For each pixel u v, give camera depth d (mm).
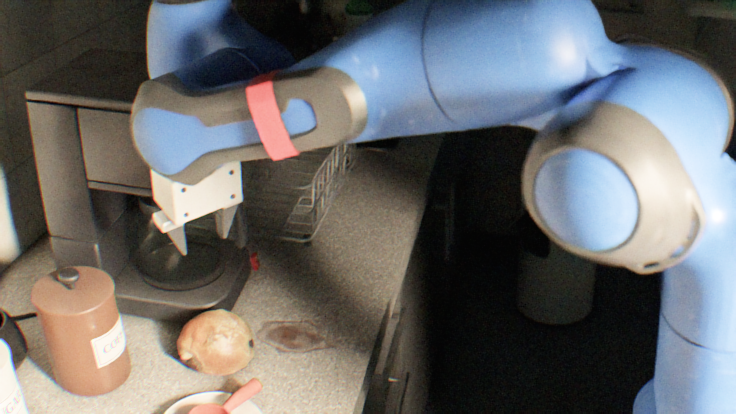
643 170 459
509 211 2855
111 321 791
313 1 2646
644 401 676
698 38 2658
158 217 768
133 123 609
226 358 860
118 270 960
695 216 480
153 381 827
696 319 517
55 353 751
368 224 1293
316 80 557
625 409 2090
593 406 2094
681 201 473
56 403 744
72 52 1180
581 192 462
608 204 459
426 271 1791
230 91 579
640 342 2413
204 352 852
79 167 875
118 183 885
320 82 556
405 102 568
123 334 824
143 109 601
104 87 891
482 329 2410
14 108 1010
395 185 1444
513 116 564
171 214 760
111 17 1313
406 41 565
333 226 1270
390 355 1115
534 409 2061
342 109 556
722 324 508
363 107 563
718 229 505
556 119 493
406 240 1258
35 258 1012
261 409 823
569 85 542
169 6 681
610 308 2591
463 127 588
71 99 853
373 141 1618
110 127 866
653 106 503
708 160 519
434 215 1906
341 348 964
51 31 1112
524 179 492
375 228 1283
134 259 1011
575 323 2475
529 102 548
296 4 2166
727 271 503
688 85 551
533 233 2315
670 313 540
